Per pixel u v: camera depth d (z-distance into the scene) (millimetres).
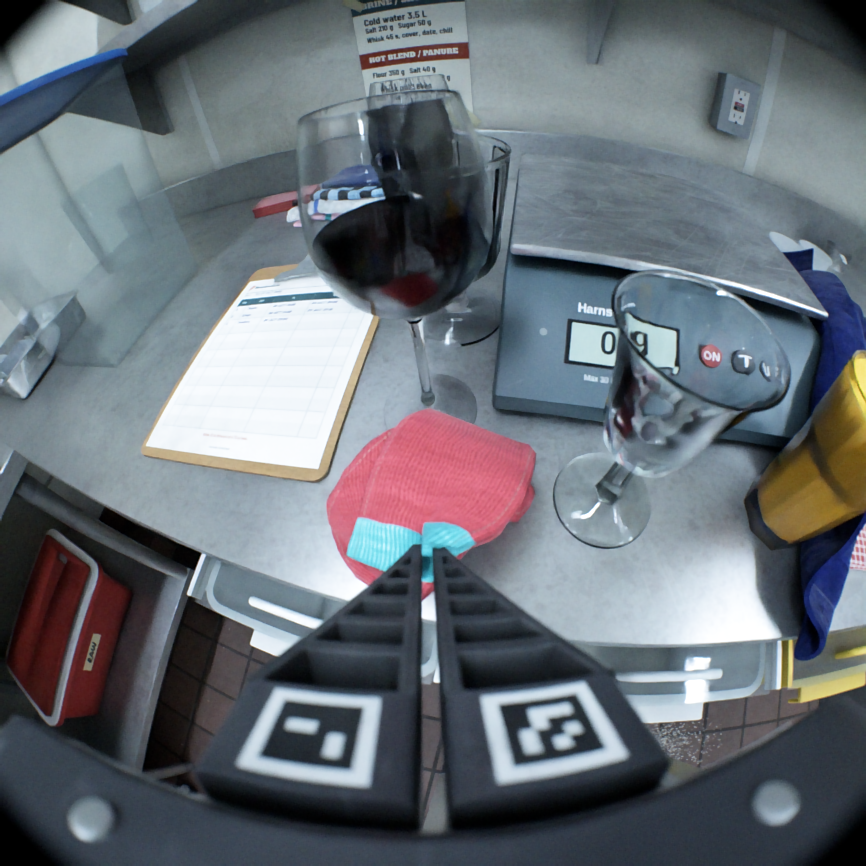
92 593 617
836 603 152
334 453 291
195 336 411
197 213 760
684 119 435
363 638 79
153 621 748
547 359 263
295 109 569
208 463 292
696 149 474
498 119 549
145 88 457
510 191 567
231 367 359
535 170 349
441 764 759
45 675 460
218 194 713
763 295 209
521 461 181
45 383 430
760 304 231
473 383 318
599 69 414
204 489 281
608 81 429
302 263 448
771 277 219
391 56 463
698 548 217
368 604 92
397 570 119
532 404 273
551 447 276
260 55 455
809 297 205
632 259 230
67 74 149
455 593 106
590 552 228
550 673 67
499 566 230
